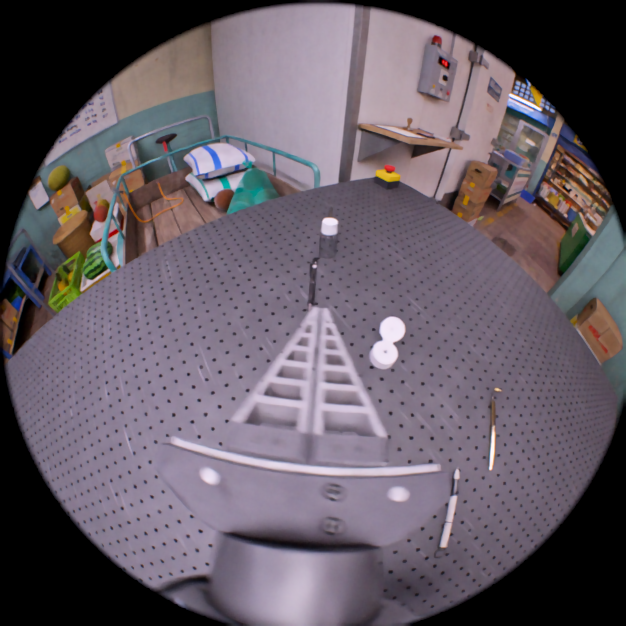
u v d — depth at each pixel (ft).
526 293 1.596
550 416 0.946
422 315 1.368
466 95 2.963
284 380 0.362
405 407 1.044
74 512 0.457
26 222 3.041
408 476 0.236
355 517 0.194
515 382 1.107
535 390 1.066
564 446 0.800
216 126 6.437
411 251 1.730
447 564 0.545
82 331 1.148
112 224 4.453
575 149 6.123
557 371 1.139
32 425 0.639
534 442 0.867
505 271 1.737
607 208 8.038
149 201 4.048
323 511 0.199
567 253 5.940
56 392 0.849
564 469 0.703
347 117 2.637
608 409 0.860
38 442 0.596
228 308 1.329
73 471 0.610
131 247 2.686
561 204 10.218
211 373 1.095
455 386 1.105
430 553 0.602
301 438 0.282
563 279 3.305
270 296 1.392
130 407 0.928
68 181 3.670
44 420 0.706
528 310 1.474
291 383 0.359
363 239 1.768
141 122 4.406
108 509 0.566
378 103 2.556
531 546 0.458
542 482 0.702
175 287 1.410
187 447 0.261
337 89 2.375
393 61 1.910
